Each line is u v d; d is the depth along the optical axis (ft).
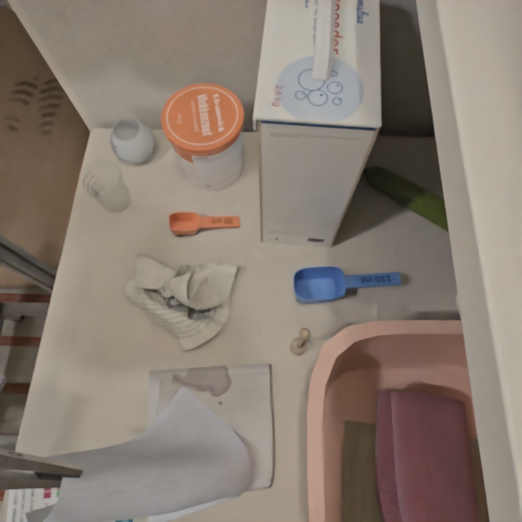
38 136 5.696
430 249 1.886
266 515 1.510
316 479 1.160
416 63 1.768
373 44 1.171
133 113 2.156
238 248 1.903
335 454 1.569
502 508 0.355
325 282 1.831
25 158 5.565
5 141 5.674
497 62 0.498
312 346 1.733
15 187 5.399
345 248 1.894
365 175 1.988
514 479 0.339
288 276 1.849
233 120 1.703
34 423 1.640
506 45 0.507
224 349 1.735
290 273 1.854
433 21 0.550
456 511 1.292
